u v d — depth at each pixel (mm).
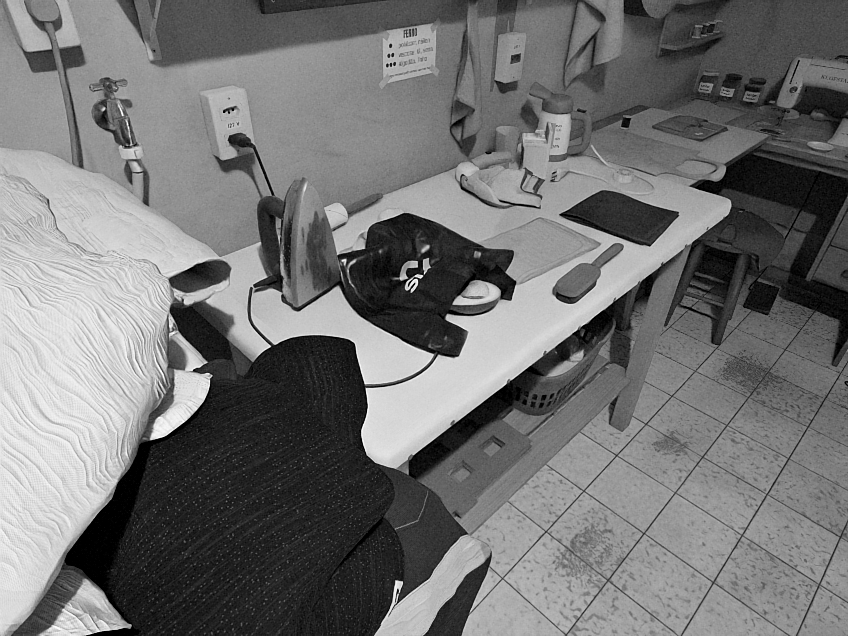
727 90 2362
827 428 1907
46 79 835
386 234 1069
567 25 1678
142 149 902
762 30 2278
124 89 914
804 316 2433
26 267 414
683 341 2283
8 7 740
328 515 422
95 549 415
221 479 432
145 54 913
